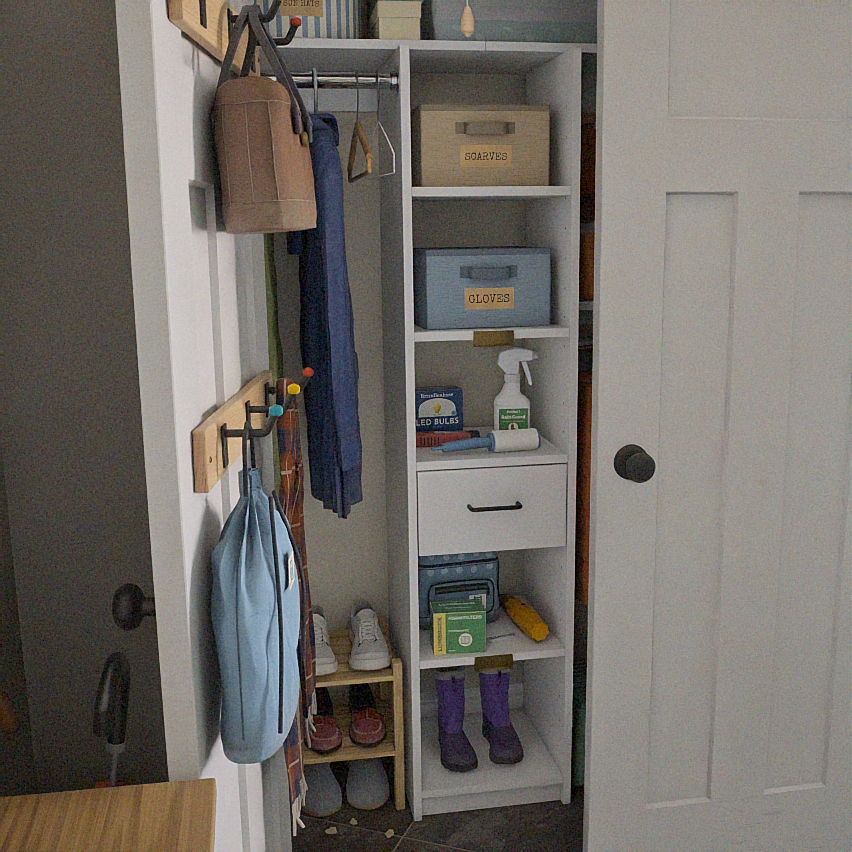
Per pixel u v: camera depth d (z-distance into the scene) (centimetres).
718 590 187.6
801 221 177.1
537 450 228.5
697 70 168.8
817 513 188.6
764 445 182.9
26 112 151.1
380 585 262.4
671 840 195.6
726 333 178.6
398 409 227.6
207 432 109.5
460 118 211.1
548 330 218.2
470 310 219.0
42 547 163.8
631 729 189.3
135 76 95.8
